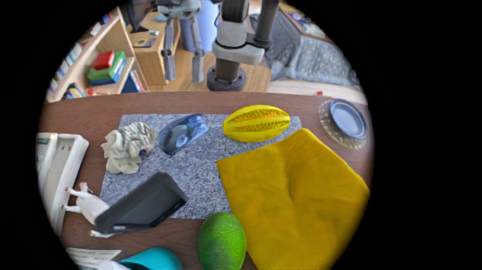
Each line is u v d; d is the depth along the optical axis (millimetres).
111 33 885
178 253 224
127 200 115
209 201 257
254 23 2027
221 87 573
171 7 159
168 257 191
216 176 275
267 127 254
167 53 208
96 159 294
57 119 345
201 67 206
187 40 1633
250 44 468
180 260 220
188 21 1424
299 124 323
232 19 390
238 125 257
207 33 1547
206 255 174
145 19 1337
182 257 222
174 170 281
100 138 315
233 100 354
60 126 334
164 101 356
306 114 336
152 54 1089
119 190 266
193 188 267
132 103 356
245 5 349
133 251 225
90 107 356
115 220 111
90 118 340
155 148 302
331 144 302
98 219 109
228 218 195
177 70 1604
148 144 292
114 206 113
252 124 250
